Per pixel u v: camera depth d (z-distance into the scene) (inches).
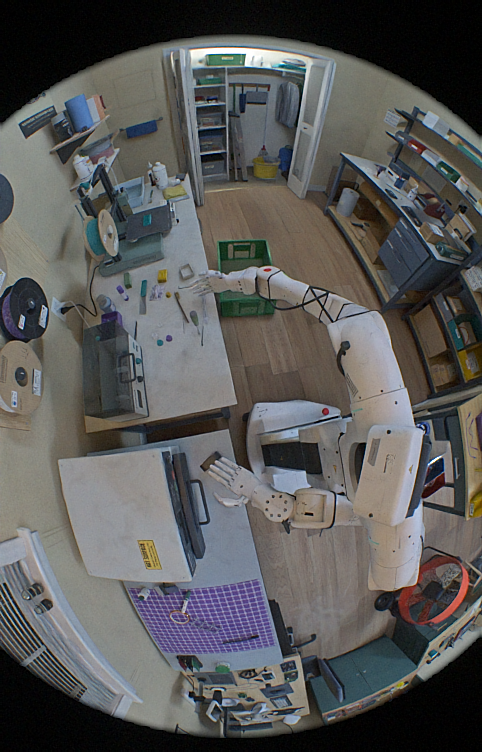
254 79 34.54
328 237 79.50
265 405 49.70
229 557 28.14
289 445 34.62
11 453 16.77
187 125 42.43
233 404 34.64
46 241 24.96
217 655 22.48
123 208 41.25
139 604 25.37
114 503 21.30
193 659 21.37
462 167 19.93
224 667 20.11
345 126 46.22
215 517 29.57
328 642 44.40
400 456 8.67
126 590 27.35
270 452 42.58
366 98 25.84
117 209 36.68
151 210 37.99
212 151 71.13
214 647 23.14
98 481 21.78
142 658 17.68
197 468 31.10
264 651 22.78
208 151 71.21
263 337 69.06
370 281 74.83
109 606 20.87
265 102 49.30
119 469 22.16
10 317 16.77
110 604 21.38
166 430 63.14
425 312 59.31
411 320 66.04
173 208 42.51
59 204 26.28
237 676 21.75
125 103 28.29
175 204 45.00
